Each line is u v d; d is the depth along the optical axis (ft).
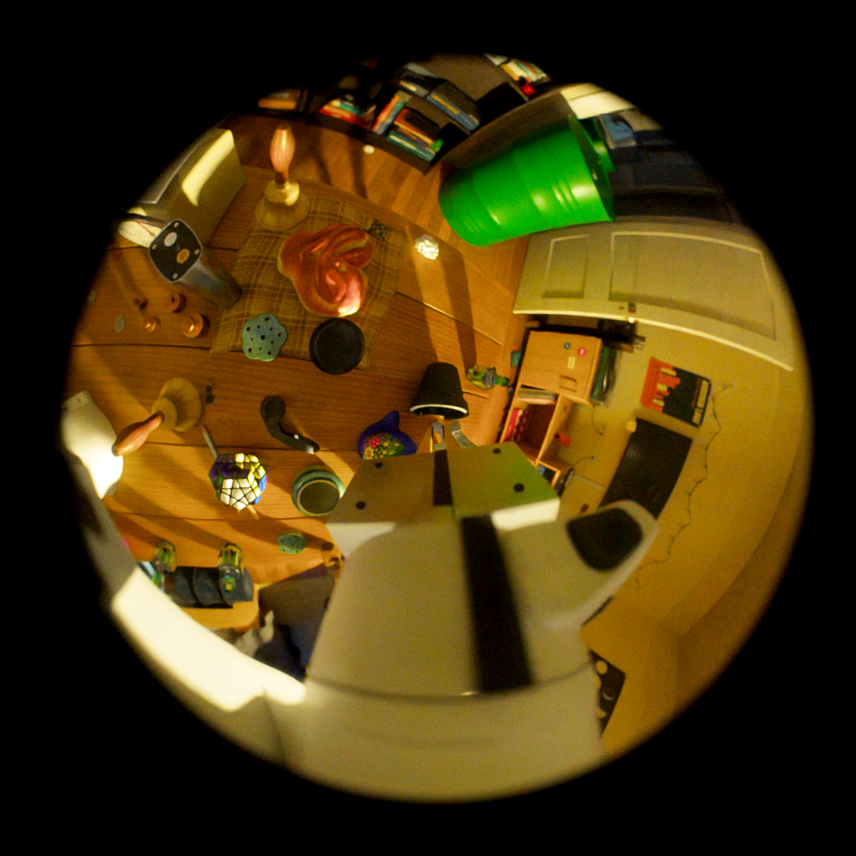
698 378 2.605
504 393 5.914
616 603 3.445
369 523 0.309
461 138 1.339
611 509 0.189
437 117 1.055
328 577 4.309
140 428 0.234
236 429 0.741
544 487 0.331
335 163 1.409
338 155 1.329
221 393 0.647
